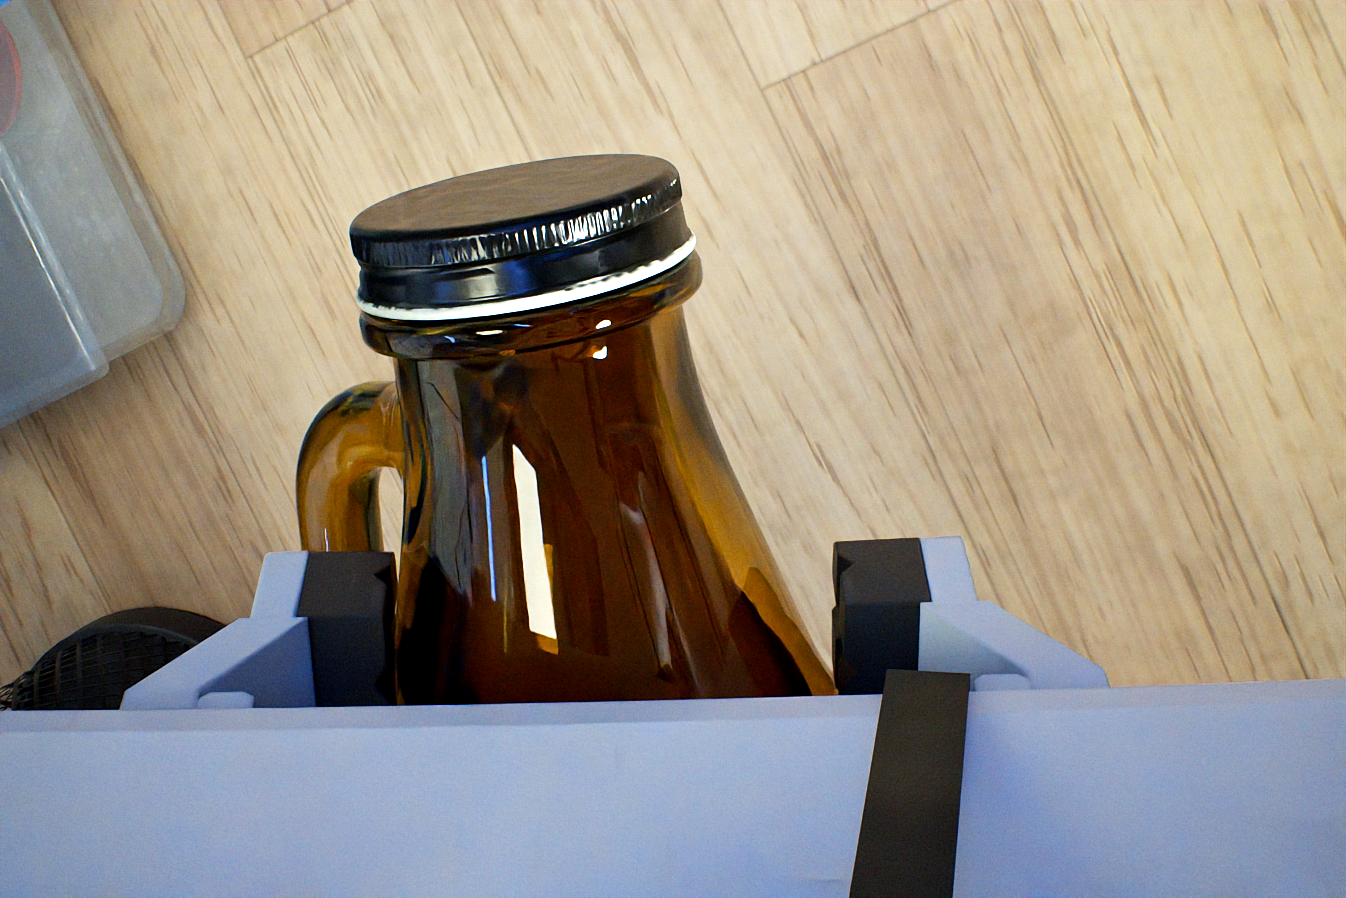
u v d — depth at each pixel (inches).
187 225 18.67
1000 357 16.34
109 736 9.58
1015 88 15.74
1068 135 15.69
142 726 9.65
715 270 16.99
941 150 16.07
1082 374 16.15
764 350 17.03
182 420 19.25
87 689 20.37
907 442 16.80
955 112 15.95
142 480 19.59
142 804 9.20
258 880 8.81
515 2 16.98
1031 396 16.34
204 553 19.56
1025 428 16.42
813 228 16.60
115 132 18.68
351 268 18.18
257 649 10.77
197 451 19.28
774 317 16.92
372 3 17.44
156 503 19.61
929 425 16.70
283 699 11.01
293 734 9.59
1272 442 15.76
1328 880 8.70
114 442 19.60
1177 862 8.82
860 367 16.78
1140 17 15.27
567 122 17.10
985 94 15.83
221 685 10.58
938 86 15.95
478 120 17.38
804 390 17.00
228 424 19.07
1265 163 15.23
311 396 18.67
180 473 19.41
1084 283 15.95
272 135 18.11
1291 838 8.92
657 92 16.76
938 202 16.19
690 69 16.61
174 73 18.30
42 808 9.18
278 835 9.04
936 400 16.62
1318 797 9.13
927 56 15.91
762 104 16.48
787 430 17.14
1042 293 16.09
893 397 16.74
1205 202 15.46
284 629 10.95
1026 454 16.48
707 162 16.77
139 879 8.81
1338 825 8.98
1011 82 15.74
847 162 16.36
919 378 16.62
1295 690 9.78
